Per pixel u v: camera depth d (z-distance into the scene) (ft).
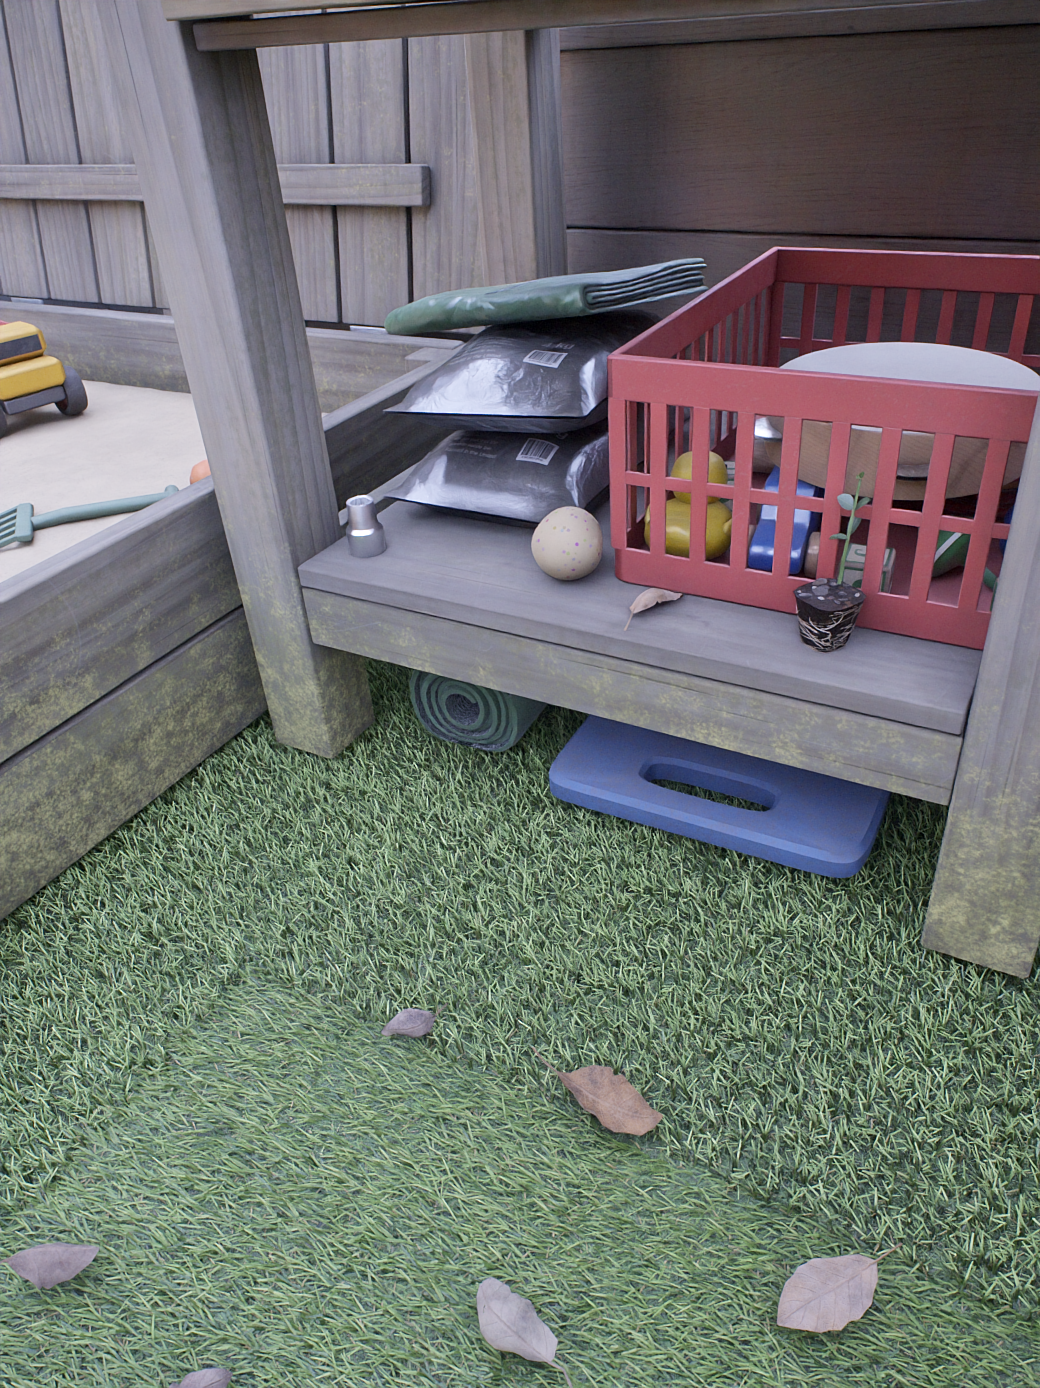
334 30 1.951
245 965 2.503
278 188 2.405
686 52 3.397
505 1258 1.893
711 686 2.288
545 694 2.550
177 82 2.142
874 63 3.159
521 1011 2.354
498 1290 1.749
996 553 2.519
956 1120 2.051
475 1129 2.103
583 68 3.581
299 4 1.868
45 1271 1.840
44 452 4.166
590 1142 2.069
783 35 3.206
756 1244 1.884
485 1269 1.863
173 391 4.876
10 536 3.377
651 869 2.713
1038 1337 1.719
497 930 2.559
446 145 3.806
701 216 3.643
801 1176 1.973
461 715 3.121
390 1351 1.759
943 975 2.363
